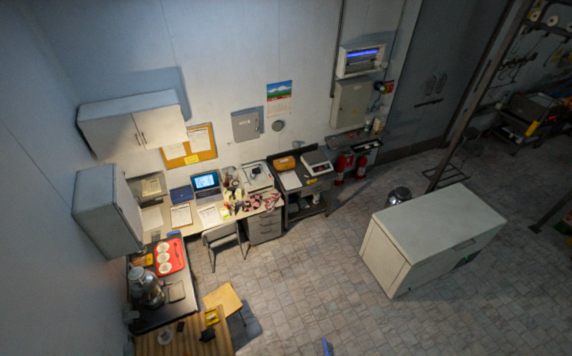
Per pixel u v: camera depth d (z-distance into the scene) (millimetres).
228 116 3154
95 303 1790
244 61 2827
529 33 4200
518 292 3450
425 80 4117
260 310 3261
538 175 4948
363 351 2976
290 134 3684
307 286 3471
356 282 3515
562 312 3287
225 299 2876
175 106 2512
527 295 3425
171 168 3277
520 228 4133
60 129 2019
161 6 2274
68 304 1490
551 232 4089
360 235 4011
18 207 1314
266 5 2576
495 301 3368
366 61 3325
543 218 3950
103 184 1991
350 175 4799
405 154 5157
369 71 3370
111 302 2035
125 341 2082
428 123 4825
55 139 1894
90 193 1929
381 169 5008
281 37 2819
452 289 3467
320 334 3088
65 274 1544
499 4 3743
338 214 4276
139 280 2084
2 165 1287
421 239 2933
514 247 3902
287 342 3028
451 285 3503
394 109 4256
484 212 3201
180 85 2731
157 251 2790
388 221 3094
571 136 5796
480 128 5509
